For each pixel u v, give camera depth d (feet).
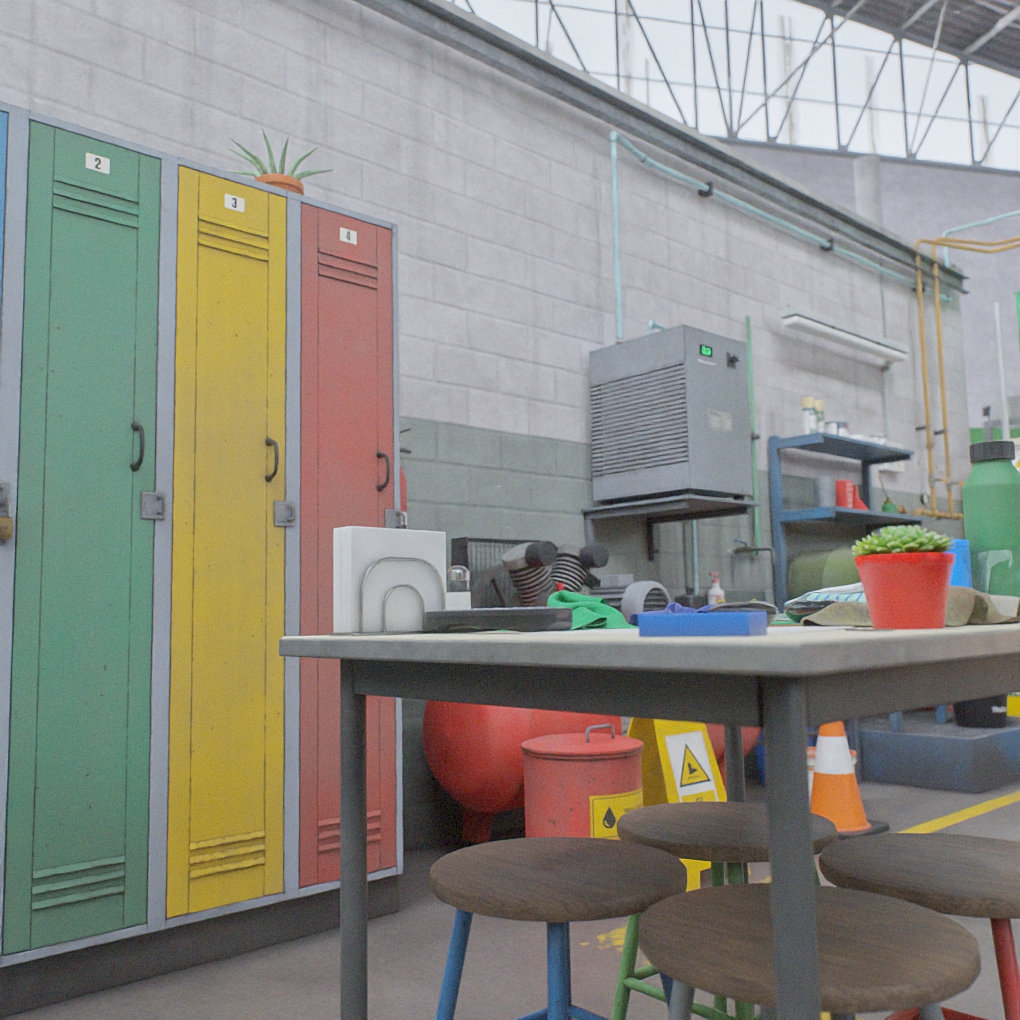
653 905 3.375
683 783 8.996
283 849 7.517
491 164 12.149
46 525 6.558
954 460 20.520
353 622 3.663
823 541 16.671
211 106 9.624
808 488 16.498
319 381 8.106
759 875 9.145
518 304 12.246
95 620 6.717
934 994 2.654
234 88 9.814
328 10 10.683
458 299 11.579
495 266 12.037
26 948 6.245
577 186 13.206
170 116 9.323
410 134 11.310
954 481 19.441
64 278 6.785
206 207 7.558
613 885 3.633
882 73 50.292
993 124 51.497
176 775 6.999
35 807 6.356
